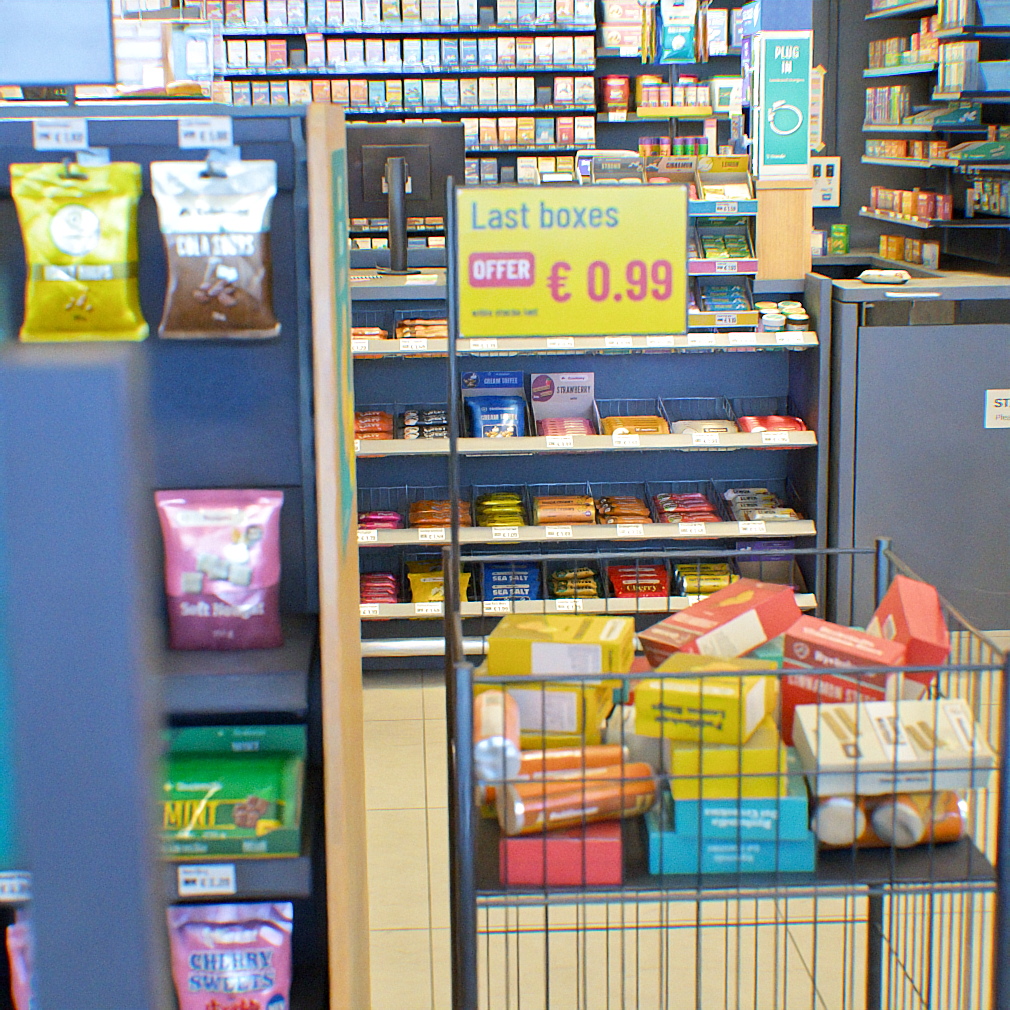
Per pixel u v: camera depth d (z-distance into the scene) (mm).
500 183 6995
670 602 4790
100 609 517
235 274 1991
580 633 2247
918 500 4705
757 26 4805
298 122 2121
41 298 1990
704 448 4784
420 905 3454
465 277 2188
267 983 2041
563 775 2083
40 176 1973
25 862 529
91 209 1977
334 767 1927
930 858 2050
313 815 2097
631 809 2097
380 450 4694
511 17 6805
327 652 1916
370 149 5182
